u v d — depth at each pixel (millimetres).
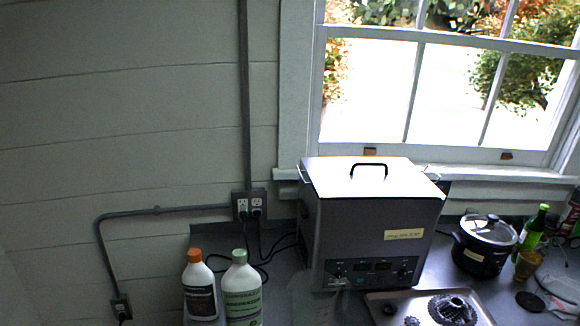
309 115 1104
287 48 925
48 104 954
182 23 866
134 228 1282
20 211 1167
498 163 1296
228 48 924
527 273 1123
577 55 1030
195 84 980
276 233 1327
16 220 1188
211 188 1217
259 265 1185
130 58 907
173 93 989
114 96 970
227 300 893
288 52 932
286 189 1235
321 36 962
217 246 1268
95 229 1233
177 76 958
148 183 1174
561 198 1355
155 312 1575
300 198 1063
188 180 1186
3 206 1144
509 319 1032
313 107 1107
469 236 1105
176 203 1238
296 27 889
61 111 974
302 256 1149
